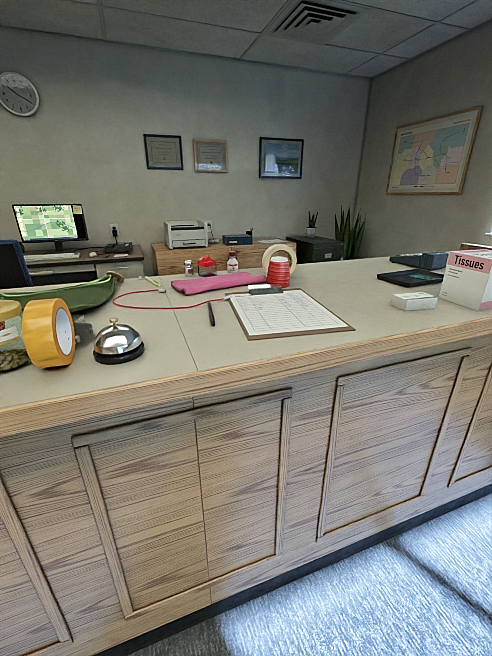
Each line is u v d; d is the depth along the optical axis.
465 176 2.676
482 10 2.212
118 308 0.771
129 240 3.256
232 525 0.808
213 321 0.659
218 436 0.678
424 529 1.211
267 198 3.592
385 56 2.941
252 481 0.771
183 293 0.884
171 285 0.941
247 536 0.848
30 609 0.678
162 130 2.993
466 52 2.533
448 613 0.968
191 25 2.386
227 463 0.718
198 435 0.657
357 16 2.235
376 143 3.547
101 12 2.204
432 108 2.868
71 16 2.257
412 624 0.944
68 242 3.073
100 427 0.571
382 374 0.777
